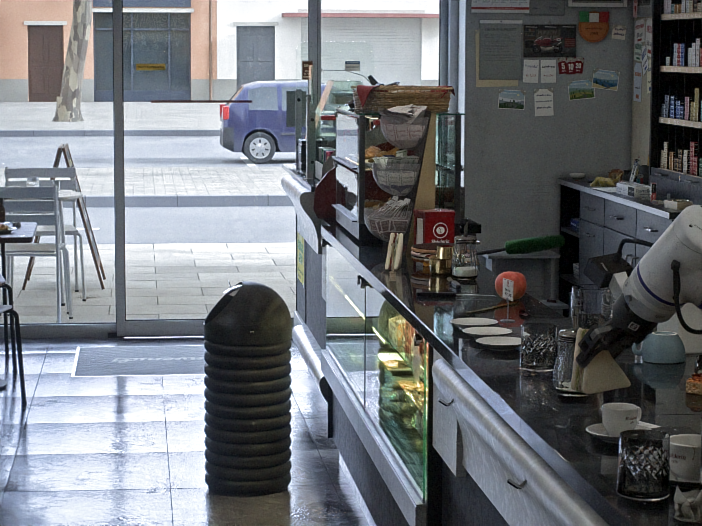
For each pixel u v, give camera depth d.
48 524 6.011
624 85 9.813
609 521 2.628
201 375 8.787
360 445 6.002
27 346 9.619
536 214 9.843
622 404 3.080
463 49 9.735
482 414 3.518
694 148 8.336
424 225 5.696
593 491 2.721
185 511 6.194
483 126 9.750
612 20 9.761
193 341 9.811
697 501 2.519
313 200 7.122
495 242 9.836
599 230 8.993
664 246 2.758
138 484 6.574
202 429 7.535
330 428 6.887
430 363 4.447
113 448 7.167
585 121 9.812
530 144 9.792
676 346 3.815
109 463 6.907
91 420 7.706
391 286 5.044
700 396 3.448
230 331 6.325
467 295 4.864
